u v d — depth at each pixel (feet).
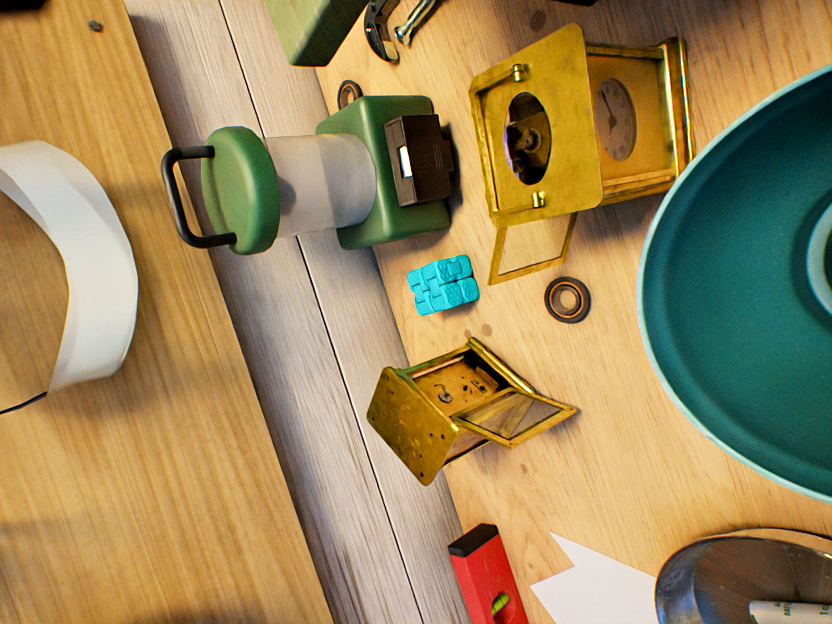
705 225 0.790
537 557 1.582
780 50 0.825
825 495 0.658
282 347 1.568
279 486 1.431
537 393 1.402
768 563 1.026
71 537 1.156
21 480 1.120
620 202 1.086
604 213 1.119
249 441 1.402
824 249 0.844
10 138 1.188
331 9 0.597
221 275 1.494
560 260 1.160
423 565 1.747
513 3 1.143
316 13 0.602
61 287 1.206
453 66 1.312
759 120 0.628
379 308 1.781
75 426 1.187
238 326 1.502
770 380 0.822
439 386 1.382
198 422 1.336
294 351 1.588
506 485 1.598
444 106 1.370
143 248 1.316
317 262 1.671
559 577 1.529
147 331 1.296
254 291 1.542
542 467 1.463
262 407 1.511
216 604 1.304
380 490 1.699
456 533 1.840
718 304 0.849
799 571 0.986
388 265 1.738
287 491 1.442
